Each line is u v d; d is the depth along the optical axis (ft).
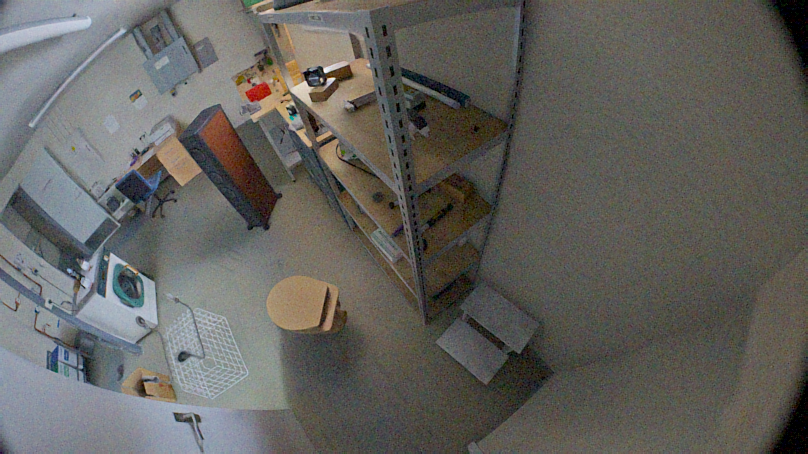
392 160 1.966
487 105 2.617
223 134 6.015
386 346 5.686
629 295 2.047
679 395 0.892
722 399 0.450
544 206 2.723
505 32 1.816
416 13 1.164
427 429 4.480
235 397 5.288
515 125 2.448
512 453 2.527
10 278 1.909
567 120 1.866
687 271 1.291
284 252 7.636
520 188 2.934
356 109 3.081
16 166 4.231
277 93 7.656
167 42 7.660
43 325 4.259
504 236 3.799
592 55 1.304
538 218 2.920
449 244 3.433
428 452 4.177
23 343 2.842
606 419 1.570
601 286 2.413
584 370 3.180
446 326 5.722
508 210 3.379
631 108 1.271
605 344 2.680
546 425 2.580
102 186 8.828
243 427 3.162
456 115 2.697
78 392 1.021
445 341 4.791
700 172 0.952
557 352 3.980
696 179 1.003
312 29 5.078
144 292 6.848
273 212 8.668
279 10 2.244
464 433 4.291
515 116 2.363
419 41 2.811
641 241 1.701
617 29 1.003
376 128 2.766
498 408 4.454
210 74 10.085
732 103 0.520
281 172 9.839
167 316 6.925
